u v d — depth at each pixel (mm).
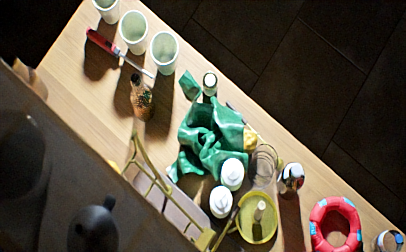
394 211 2463
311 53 2622
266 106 2572
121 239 962
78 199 977
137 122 1629
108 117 1634
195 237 1534
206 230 1300
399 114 2554
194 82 1624
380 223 1557
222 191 1434
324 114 2560
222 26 2658
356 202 1570
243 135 1542
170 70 1612
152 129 1624
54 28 2670
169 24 2664
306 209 1568
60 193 980
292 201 1574
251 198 1573
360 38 2633
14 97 1018
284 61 2616
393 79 2589
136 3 1707
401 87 2580
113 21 1677
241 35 2646
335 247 1524
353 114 2557
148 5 2686
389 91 2577
